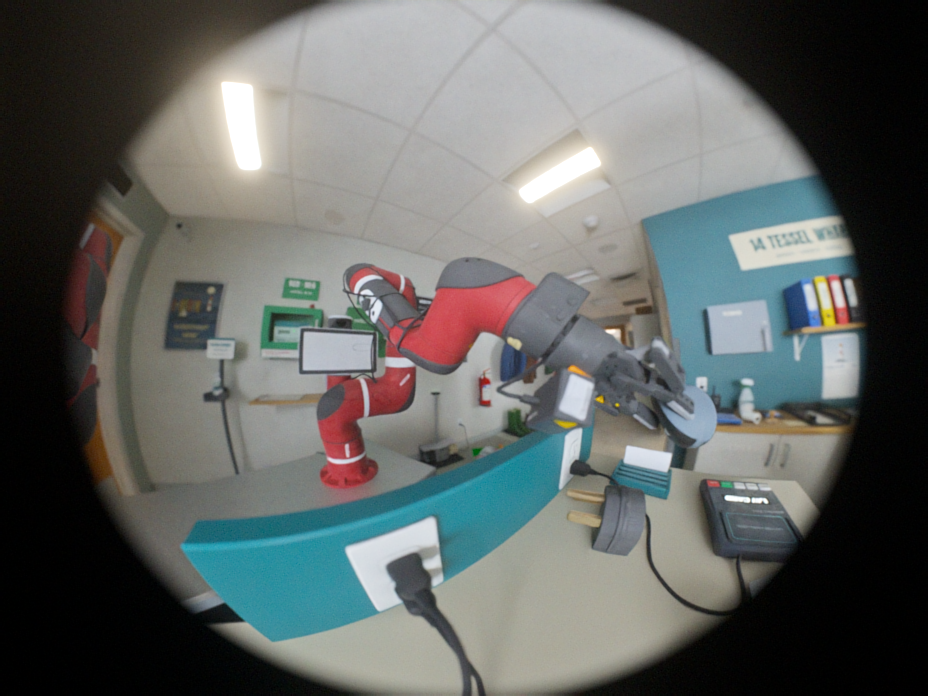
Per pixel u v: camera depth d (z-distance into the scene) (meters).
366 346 0.606
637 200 0.922
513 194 1.094
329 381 0.518
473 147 0.727
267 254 1.065
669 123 0.314
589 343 0.159
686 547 0.075
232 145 0.356
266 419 1.013
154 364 0.495
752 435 0.375
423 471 0.577
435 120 0.554
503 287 0.192
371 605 0.063
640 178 0.728
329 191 0.921
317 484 0.421
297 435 1.137
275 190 0.762
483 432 2.320
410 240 1.676
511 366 2.499
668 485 0.174
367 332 0.611
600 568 0.098
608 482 0.250
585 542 0.140
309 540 0.062
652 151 0.513
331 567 0.062
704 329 0.830
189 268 0.666
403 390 0.566
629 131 0.453
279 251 1.125
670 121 0.301
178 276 0.612
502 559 0.137
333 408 0.439
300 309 1.101
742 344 0.581
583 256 1.894
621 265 1.979
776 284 0.395
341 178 0.839
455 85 0.375
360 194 1.011
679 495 0.157
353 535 0.078
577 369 0.166
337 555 0.068
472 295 0.207
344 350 0.555
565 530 0.168
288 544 0.054
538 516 0.205
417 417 1.802
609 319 5.082
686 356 0.931
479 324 0.222
